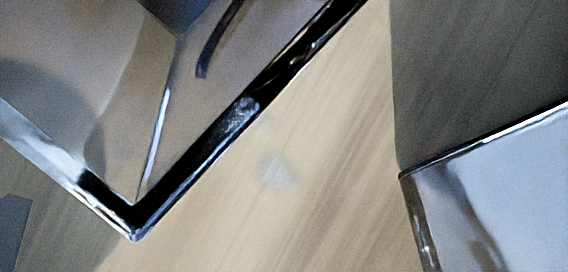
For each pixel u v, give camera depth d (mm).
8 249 75
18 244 76
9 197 81
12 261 74
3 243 76
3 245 75
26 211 80
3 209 79
